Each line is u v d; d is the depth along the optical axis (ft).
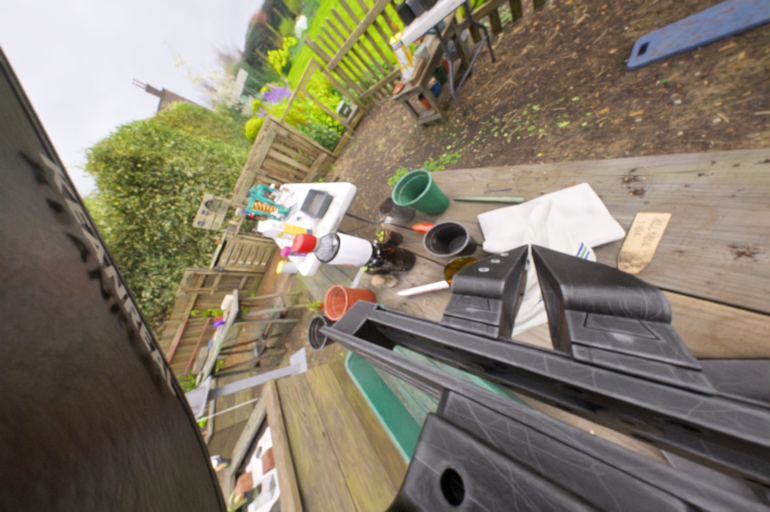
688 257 0.654
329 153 10.528
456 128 5.112
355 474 2.939
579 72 3.410
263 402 3.864
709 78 2.374
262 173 9.931
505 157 3.922
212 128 23.619
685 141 2.361
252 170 9.635
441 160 5.166
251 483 3.617
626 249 0.751
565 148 3.231
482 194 1.251
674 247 0.679
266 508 3.141
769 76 2.088
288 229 3.319
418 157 5.873
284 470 2.746
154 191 12.606
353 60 7.130
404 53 4.053
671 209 0.708
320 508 2.494
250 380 5.957
